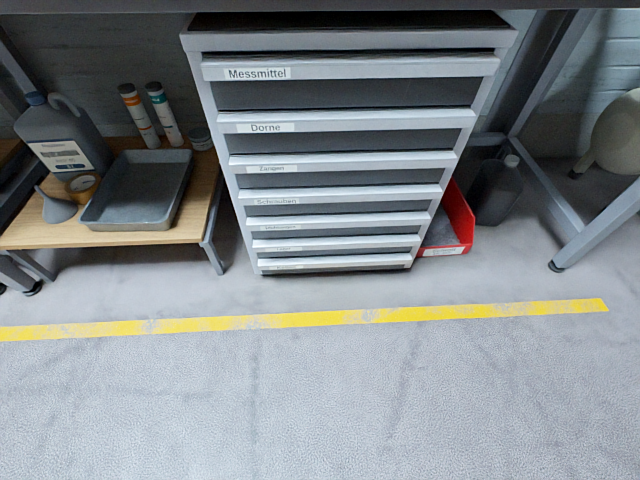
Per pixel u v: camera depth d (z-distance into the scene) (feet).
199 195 3.461
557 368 3.076
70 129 3.103
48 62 3.644
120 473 2.531
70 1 1.437
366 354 3.148
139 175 3.655
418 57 1.686
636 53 3.934
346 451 2.636
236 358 3.113
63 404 2.843
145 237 3.079
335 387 2.951
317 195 2.412
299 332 3.287
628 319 3.408
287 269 3.405
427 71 1.699
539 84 3.932
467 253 3.955
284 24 1.637
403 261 3.248
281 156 2.186
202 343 3.205
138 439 2.678
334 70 1.668
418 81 1.825
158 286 3.620
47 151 3.232
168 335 3.255
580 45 3.820
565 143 4.994
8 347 3.164
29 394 2.892
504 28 1.663
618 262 3.886
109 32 3.438
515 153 4.380
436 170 2.383
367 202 2.625
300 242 2.943
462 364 3.093
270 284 3.649
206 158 3.879
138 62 3.697
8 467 2.550
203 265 3.809
